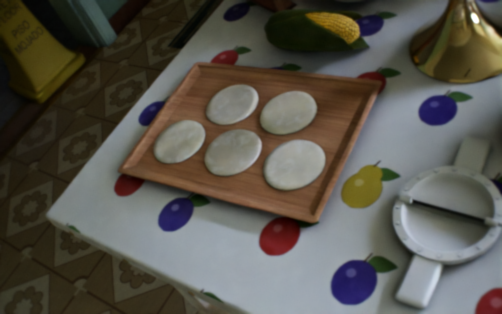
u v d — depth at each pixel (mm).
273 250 587
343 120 666
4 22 2180
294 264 568
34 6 3093
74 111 2241
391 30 755
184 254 622
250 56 819
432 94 655
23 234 1864
